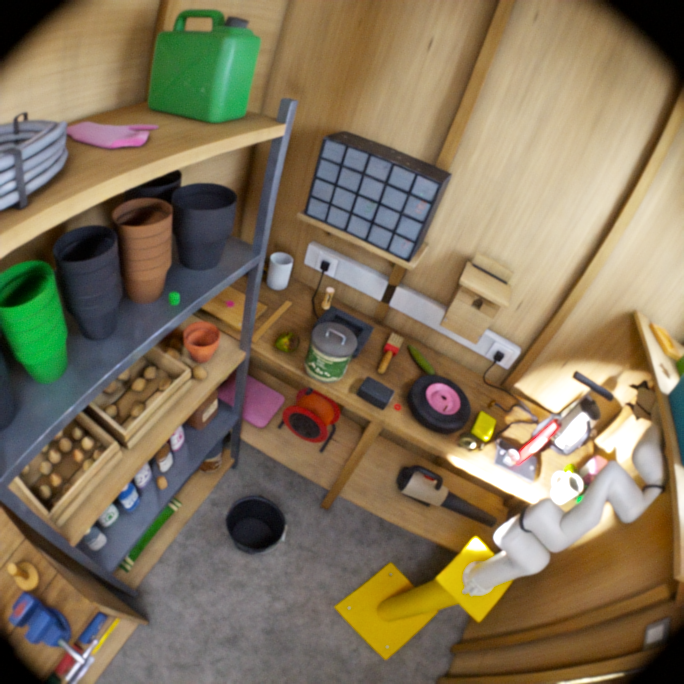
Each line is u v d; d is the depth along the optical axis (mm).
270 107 1318
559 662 839
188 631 1331
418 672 1398
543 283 1287
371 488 1865
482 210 1242
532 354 1429
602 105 824
